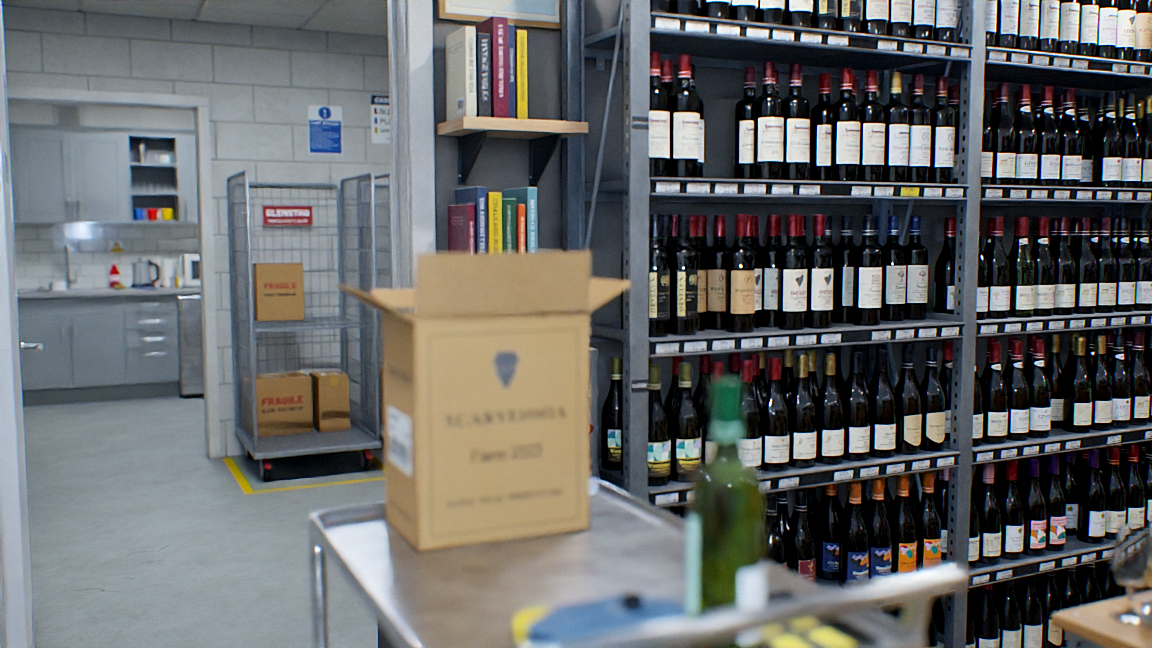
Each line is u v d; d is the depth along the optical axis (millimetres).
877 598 950
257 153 6197
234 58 6097
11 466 2382
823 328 2705
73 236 8537
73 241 8540
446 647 1110
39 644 3418
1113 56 3099
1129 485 3326
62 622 3610
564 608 1110
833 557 2910
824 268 2688
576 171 2748
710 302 2678
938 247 3358
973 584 2986
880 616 1144
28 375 7941
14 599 2406
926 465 2868
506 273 1455
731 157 2984
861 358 2804
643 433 2465
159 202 8771
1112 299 3181
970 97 2833
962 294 2887
